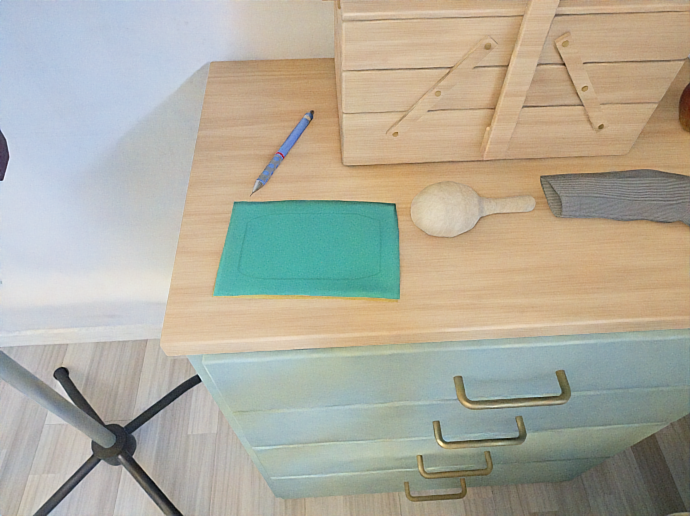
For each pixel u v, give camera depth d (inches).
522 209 18.04
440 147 19.12
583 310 16.03
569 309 16.05
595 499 39.21
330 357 16.27
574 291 16.46
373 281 16.47
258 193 19.05
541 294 16.39
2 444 41.58
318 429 22.70
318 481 31.96
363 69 16.15
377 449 26.25
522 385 19.53
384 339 15.84
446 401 20.75
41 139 27.88
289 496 35.55
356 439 24.44
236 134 21.08
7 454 41.11
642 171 19.30
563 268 17.01
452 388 19.33
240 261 16.94
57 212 32.86
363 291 16.25
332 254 17.13
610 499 39.22
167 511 36.27
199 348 15.57
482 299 16.27
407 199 18.89
